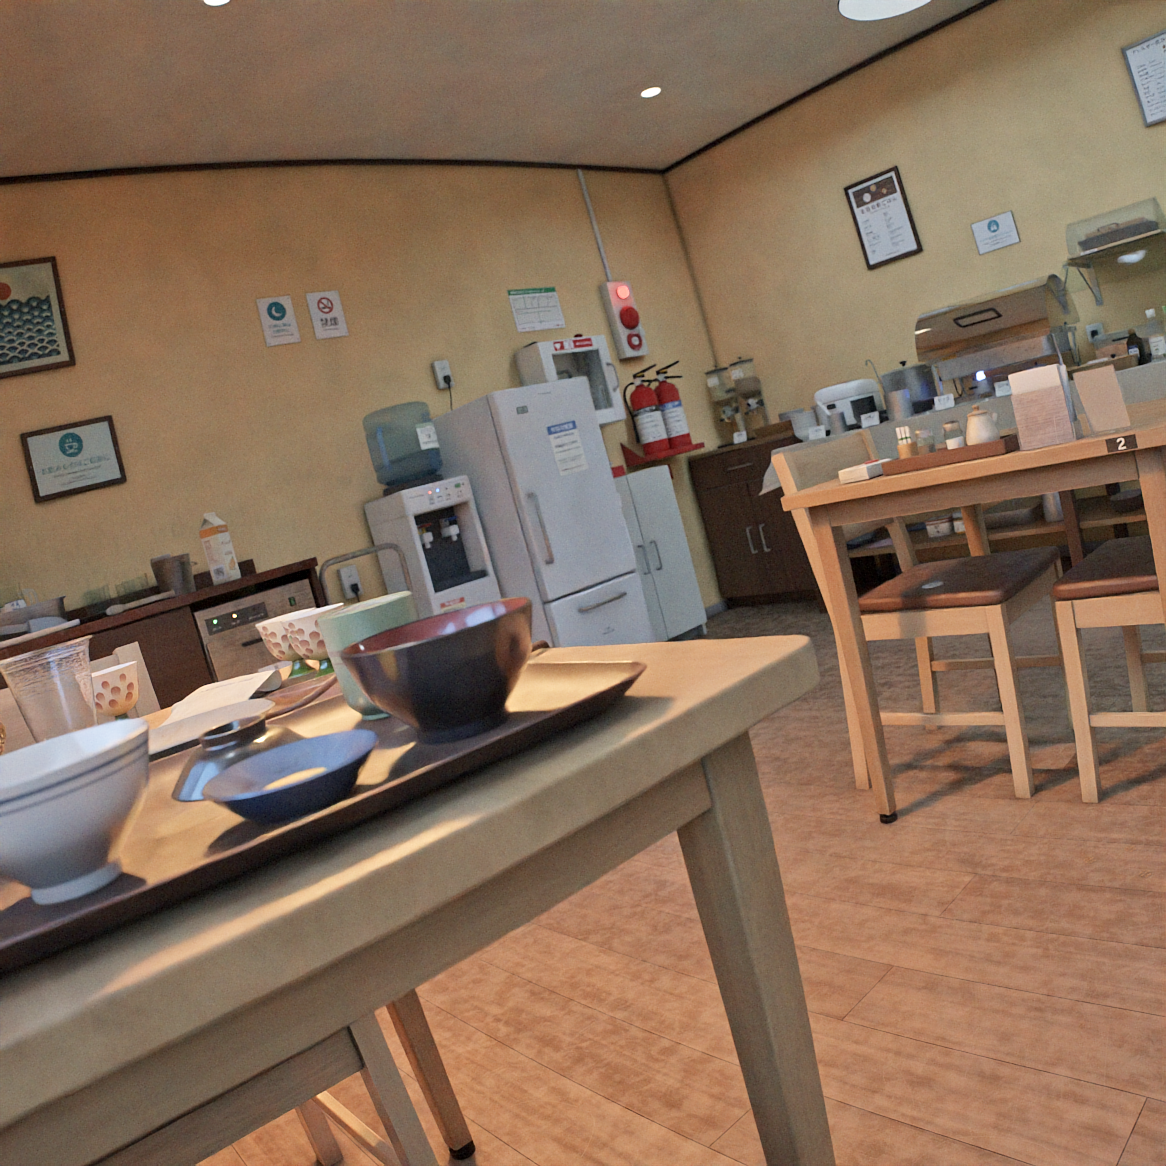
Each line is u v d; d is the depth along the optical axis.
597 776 0.402
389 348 3.671
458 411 3.482
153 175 3.048
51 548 2.755
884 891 1.525
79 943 0.310
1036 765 1.827
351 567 3.451
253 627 2.633
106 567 2.874
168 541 3.026
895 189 3.876
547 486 3.406
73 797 0.328
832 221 4.185
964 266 3.752
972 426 1.449
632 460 4.421
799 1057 0.543
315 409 3.436
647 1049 1.258
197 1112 0.672
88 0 1.962
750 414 4.667
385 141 3.513
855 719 1.975
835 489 1.639
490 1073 1.287
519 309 4.124
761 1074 0.544
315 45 2.580
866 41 3.532
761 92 3.951
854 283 4.201
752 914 0.520
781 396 4.721
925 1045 1.079
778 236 4.443
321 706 0.638
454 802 0.390
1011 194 3.482
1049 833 1.524
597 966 1.549
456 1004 1.525
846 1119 0.987
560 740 0.447
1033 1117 0.884
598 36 3.046
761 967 0.523
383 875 0.331
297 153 3.363
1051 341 3.195
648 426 4.358
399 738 0.514
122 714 0.895
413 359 3.741
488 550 3.576
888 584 1.999
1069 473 1.334
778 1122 0.545
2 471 2.662
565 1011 1.423
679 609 4.185
